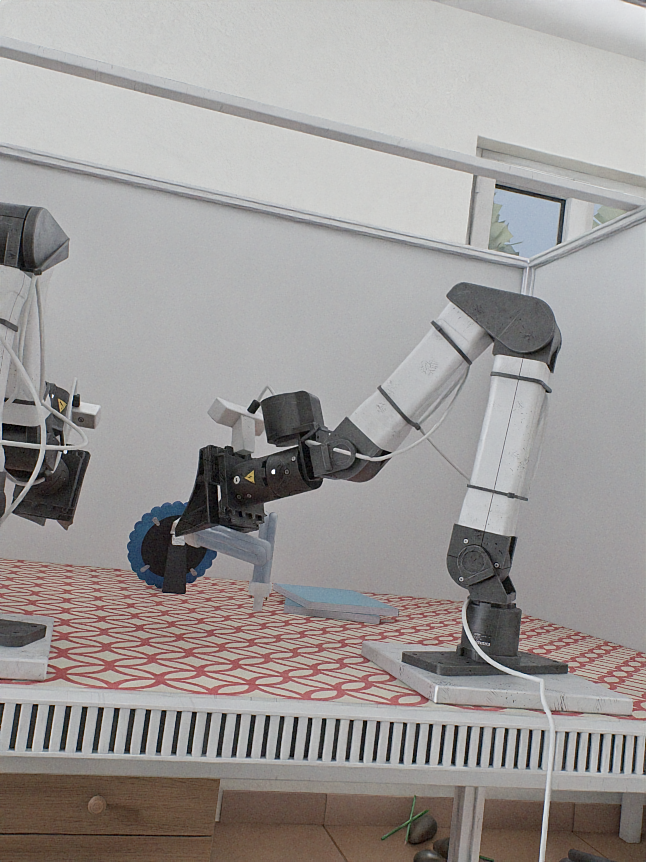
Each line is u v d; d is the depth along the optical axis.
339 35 2.555
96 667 0.784
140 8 2.402
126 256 1.642
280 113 1.320
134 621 1.054
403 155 1.404
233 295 1.697
